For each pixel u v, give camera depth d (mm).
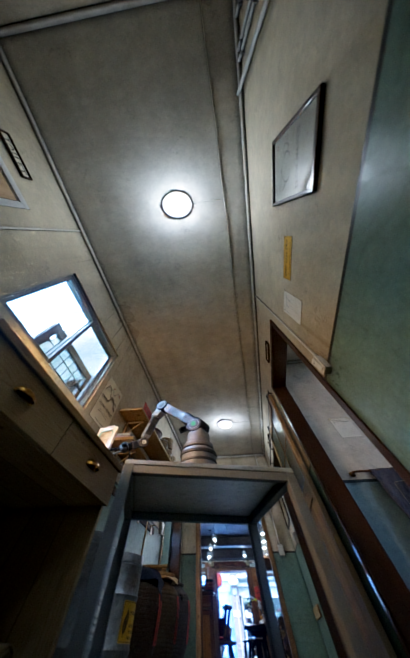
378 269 693
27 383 694
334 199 839
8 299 1264
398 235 603
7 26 1445
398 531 1341
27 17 1418
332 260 926
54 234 1747
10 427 642
